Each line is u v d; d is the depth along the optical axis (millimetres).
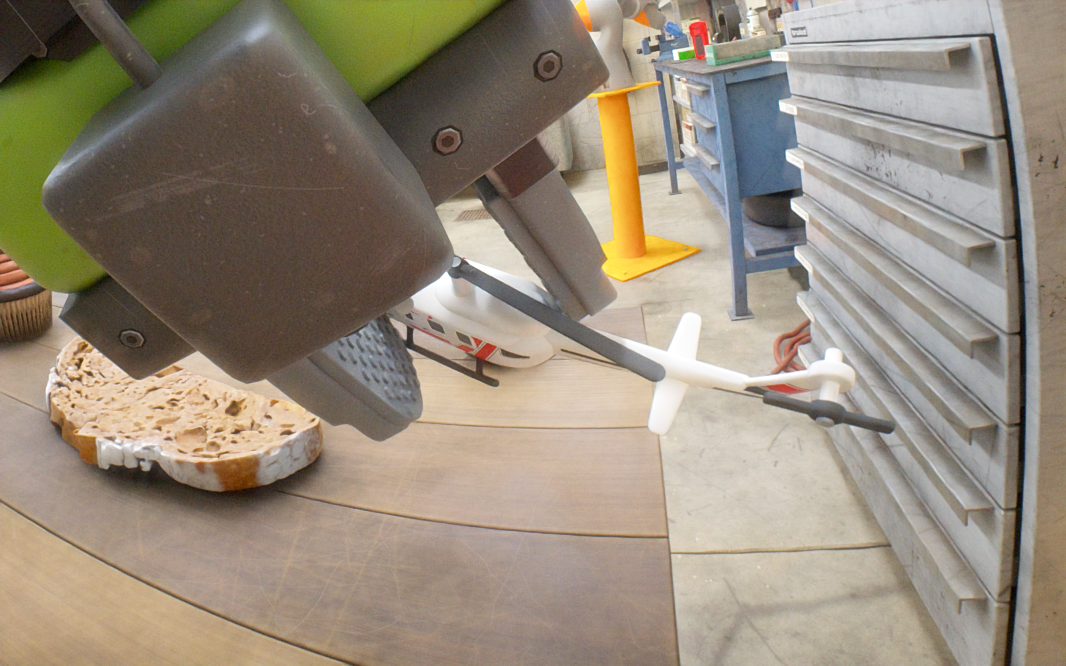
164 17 69
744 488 786
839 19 756
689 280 1855
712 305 1603
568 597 96
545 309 95
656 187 3316
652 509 118
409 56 74
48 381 252
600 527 117
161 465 166
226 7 69
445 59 74
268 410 196
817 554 576
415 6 71
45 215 74
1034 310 318
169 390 221
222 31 58
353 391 96
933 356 467
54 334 321
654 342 1489
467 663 83
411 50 73
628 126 2314
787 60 923
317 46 68
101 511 149
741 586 578
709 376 81
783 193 1779
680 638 527
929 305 449
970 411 364
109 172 50
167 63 64
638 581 95
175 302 54
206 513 149
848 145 734
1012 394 323
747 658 459
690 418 1069
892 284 537
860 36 687
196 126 50
